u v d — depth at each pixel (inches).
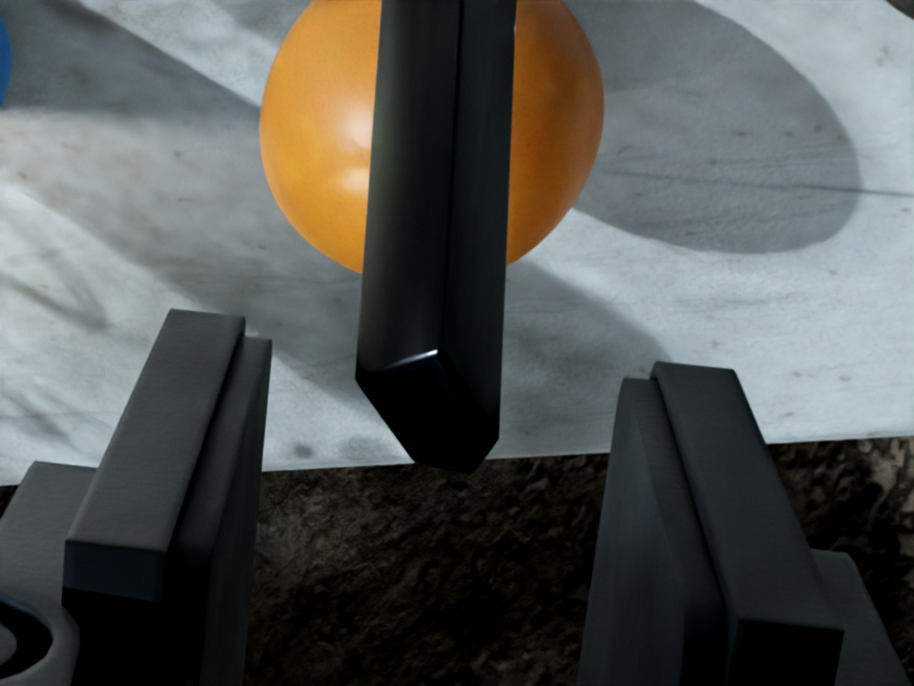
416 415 4.75
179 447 4.15
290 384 15.42
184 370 4.61
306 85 10.50
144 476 3.99
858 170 12.15
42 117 13.65
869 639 4.23
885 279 12.85
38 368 16.12
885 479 33.70
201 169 13.66
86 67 13.14
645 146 12.43
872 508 33.73
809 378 13.82
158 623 3.70
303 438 15.96
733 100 11.95
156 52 12.86
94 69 13.13
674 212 12.84
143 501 3.87
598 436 14.96
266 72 12.75
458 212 4.85
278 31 12.44
